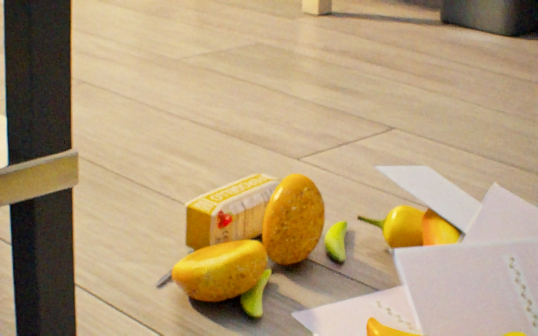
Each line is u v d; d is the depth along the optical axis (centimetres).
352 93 135.0
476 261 74.7
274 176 103.9
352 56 154.6
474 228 79.3
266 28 169.9
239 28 168.8
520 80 147.4
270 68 144.9
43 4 45.6
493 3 175.0
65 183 49.3
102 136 112.9
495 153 114.9
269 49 155.8
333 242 86.4
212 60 147.5
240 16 178.1
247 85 135.8
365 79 142.2
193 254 78.9
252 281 75.5
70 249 51.1
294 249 81.9
